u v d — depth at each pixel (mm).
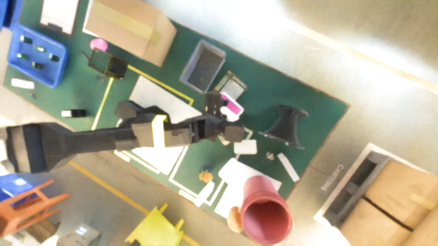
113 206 1727
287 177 635
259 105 626
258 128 636
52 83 773
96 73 742
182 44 656
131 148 287
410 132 1175
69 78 772
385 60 1158
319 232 1366
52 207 1889
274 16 1258
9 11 1457
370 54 1170
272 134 507
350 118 1236
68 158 283
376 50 1161
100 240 1809
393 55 1146
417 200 849
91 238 1682
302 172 623
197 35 641
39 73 798
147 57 568
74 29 739
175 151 701
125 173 1657
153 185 1611
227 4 1311
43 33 772
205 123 324
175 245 1301
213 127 349
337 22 1187
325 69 1232
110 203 1731
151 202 1636
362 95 1206
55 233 1920
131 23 538
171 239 1319
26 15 779
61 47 738
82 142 278
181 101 672
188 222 1583
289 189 638
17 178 1910
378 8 1134
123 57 709
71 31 740
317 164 1313
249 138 646
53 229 1814
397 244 870
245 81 626
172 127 295
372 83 1186
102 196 1740
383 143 1213
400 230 861
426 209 828
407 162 1196
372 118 1209
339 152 1274
